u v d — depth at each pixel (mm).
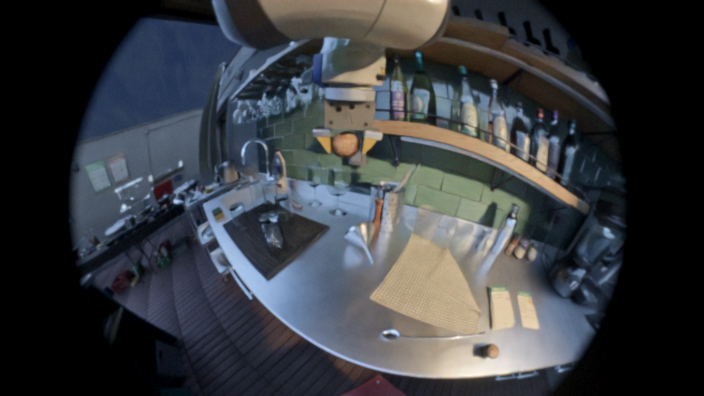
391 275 342
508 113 190
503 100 178
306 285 310
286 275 330
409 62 332
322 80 131
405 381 289
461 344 109
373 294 292
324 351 601
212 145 930
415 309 239
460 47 116
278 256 385
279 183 835
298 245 429
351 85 134
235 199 850
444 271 326
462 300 218
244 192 916
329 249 437
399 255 413
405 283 314
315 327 209
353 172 675
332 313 246
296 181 867
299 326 205
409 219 604
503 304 129
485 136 315
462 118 279
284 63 370
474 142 219
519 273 183
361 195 684
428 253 406
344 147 223
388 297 281
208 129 836
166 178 1095
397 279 329
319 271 356
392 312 244
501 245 296
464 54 138
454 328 157
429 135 276
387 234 510
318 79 133
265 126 856
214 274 973
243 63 742
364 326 217
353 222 579
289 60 354
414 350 143
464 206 466
